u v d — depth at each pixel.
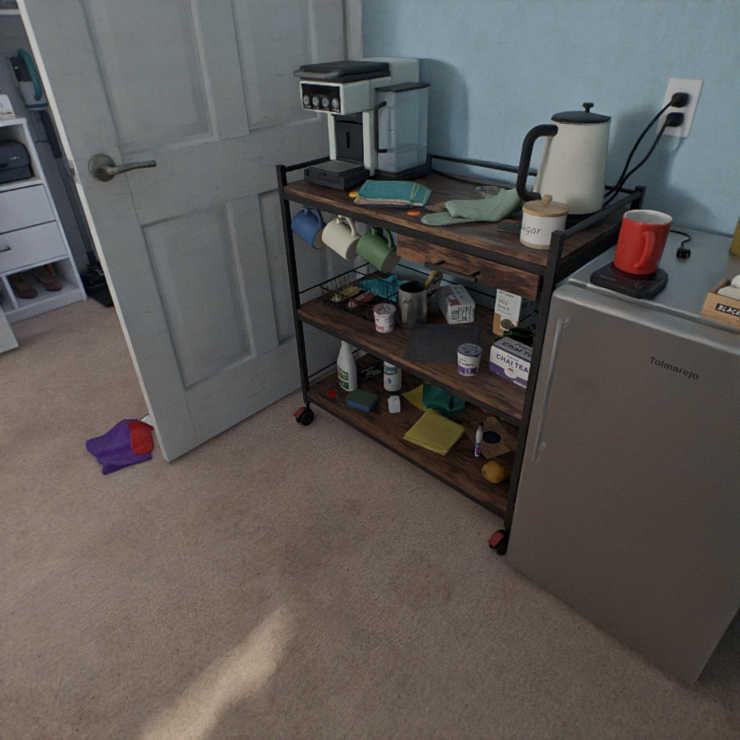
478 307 1.734
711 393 0.876
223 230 1.660
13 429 2.007
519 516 1.318
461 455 1.642
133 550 1.544
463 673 1.242
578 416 1.074
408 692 1.210
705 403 0.889
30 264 2.638
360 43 1.682
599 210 1.203
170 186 1.479
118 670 1.263
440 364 1.463
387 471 1.787
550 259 1.051
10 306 2.686
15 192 2.477
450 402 1.821
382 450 1.872
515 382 1.381
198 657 1.285
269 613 1.375
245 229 1.707
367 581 1.446
